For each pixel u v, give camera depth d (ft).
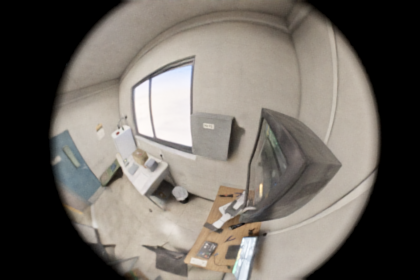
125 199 2.549
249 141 2.385
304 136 0.600
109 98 2.374
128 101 3.254
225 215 1.553
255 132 2.223
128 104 3.365
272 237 0.590
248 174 2.061
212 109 2.284
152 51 1.474
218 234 1.498
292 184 0.387
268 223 1.291
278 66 1.158
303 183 0.345
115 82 2.248
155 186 3.187
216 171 3.268
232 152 2.697
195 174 3.748
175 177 4.560
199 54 1.574
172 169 4.220
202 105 2.304
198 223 3.282
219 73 1.786
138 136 4.365
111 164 3.544
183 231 2.524
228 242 1.138
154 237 1.239
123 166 2.973
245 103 1.978
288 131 0.676
